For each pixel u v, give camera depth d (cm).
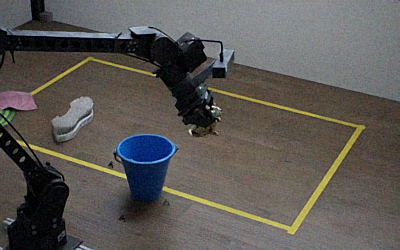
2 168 197.8
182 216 180.8
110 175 196.3
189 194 189.4
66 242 165.9
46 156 204.0
